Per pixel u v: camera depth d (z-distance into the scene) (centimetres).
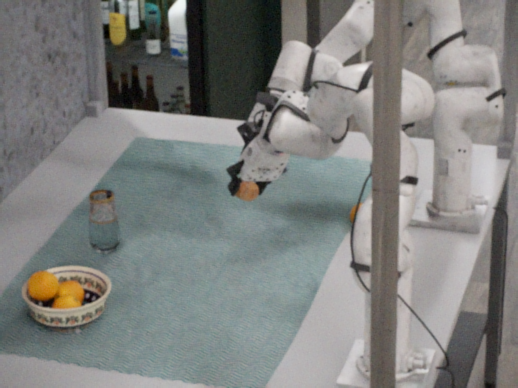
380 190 251.1
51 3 411.5
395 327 264.3
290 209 386.5
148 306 344.6
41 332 335.5
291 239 372.0
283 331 333.6
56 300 334.1
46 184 403.2
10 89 392.5
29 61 401.9
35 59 405.4
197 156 416.6
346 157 413.8
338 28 367.1
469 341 427.1
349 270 357.6
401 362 312.0
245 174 340.5
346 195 393.0
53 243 373.0
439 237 371.4
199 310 342.5
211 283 353.4
